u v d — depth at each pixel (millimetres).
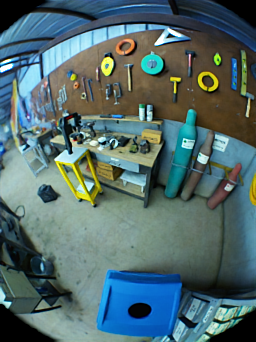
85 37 757
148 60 773
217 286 476
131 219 1522
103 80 1184
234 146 967
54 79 1404
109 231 1378
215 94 749
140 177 1588
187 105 996
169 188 1645
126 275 474
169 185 1618
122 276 445
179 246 1139
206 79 696
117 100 1325
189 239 1190
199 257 951
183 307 308
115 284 368
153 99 1130
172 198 1764
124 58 880
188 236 1227
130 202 1756
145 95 1136
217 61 468
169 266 946
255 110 538
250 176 886
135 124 1485
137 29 575
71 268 892
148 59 764
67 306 388
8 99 3035
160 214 1557
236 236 775
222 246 961
